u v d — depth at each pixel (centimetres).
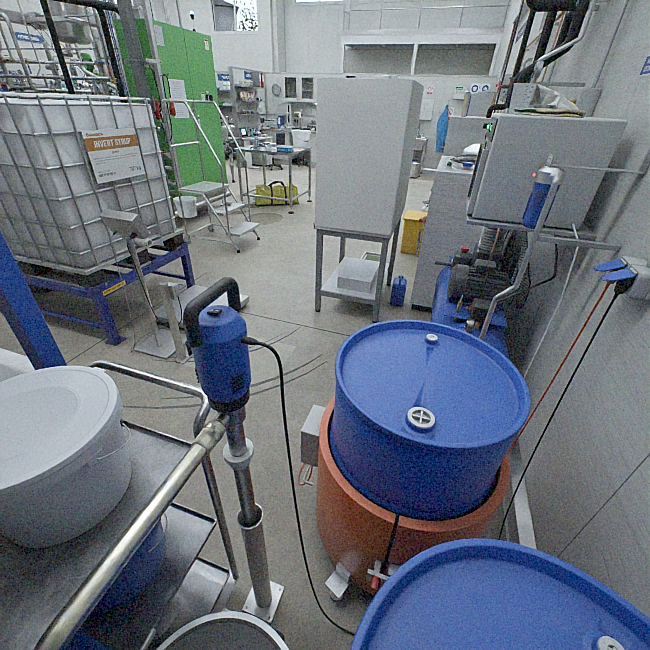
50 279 247.5
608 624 57.4
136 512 70.5
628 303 111.6
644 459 90.2
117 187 239.2
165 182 281.3
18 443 57.1
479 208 154.6
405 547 102.7
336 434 113.2
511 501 148.6
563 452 132.4
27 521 58.0
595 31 200.1
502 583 61.8
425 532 96.7
